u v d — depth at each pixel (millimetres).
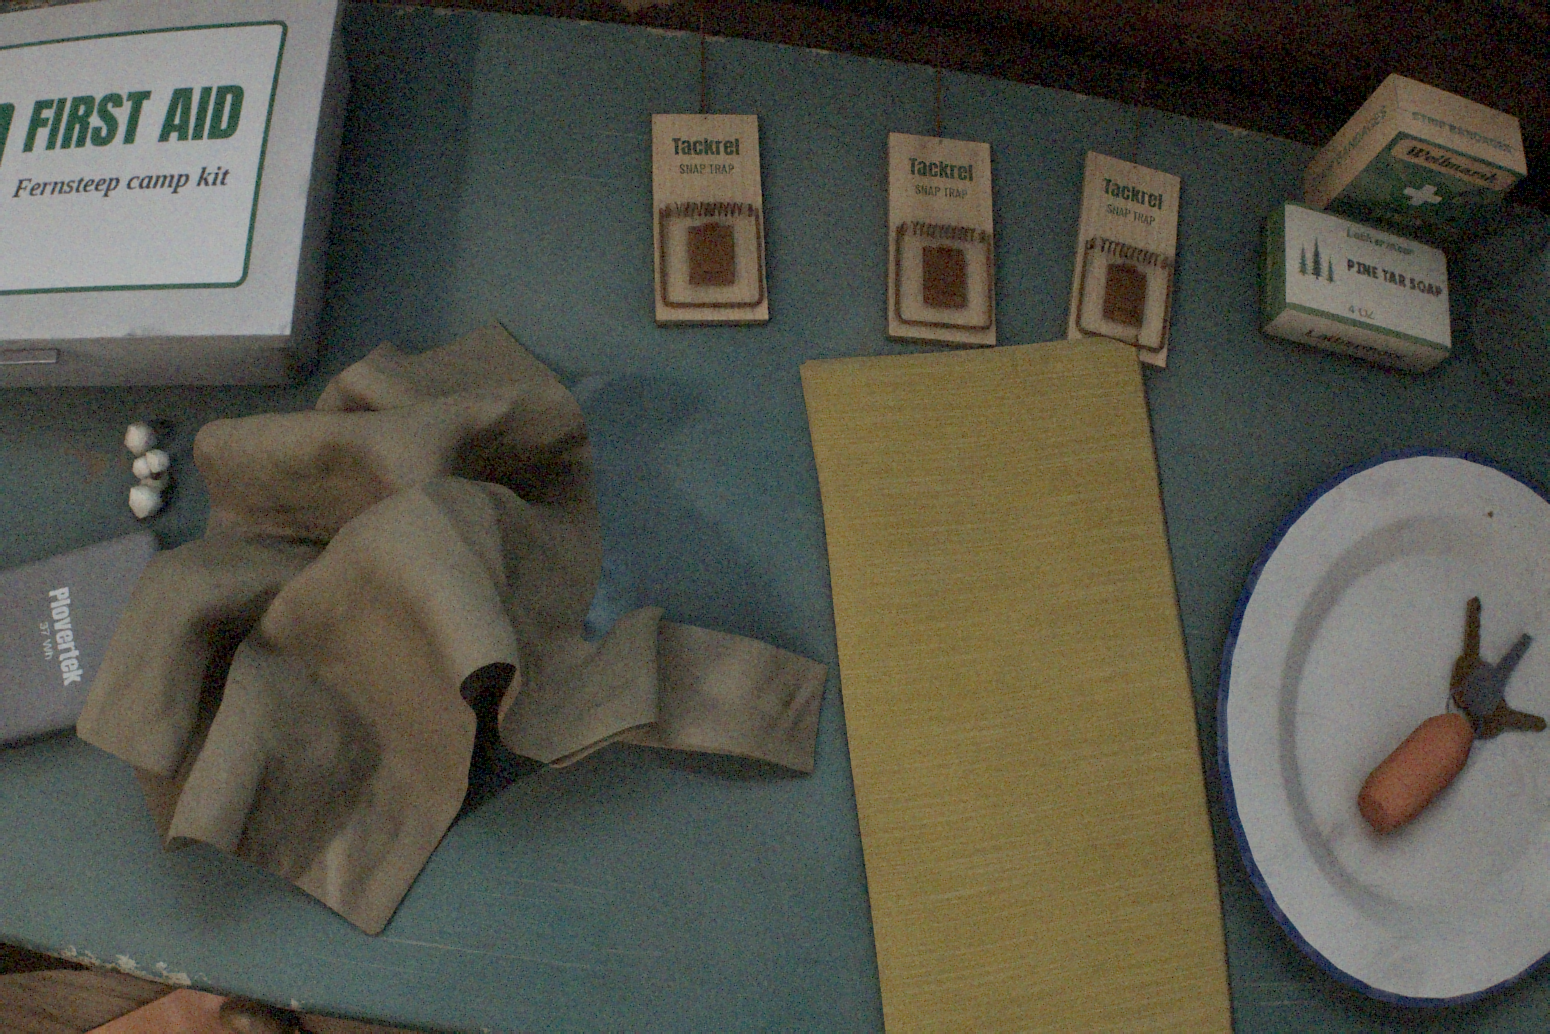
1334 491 582
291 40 529
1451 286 643
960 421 587
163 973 494
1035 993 530
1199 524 592
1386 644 587
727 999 520
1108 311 602
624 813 534
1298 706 575
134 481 542
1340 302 594
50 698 494
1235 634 559
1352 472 585
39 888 494
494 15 616
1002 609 569
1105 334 603
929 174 612
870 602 563
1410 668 586
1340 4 625
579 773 536
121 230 500
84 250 496
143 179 506
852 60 630
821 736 550
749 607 560
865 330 596
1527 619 600
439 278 580
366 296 574
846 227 607
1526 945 541
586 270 588
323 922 508
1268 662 561
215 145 513
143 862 504
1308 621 576
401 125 596
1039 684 563
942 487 579
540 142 601
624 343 582
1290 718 569
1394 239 608
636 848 531
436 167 593
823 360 587
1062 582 575
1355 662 583
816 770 547
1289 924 531
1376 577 595
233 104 519
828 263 602
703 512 568
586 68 613
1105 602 576
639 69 616
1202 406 607
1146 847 551
